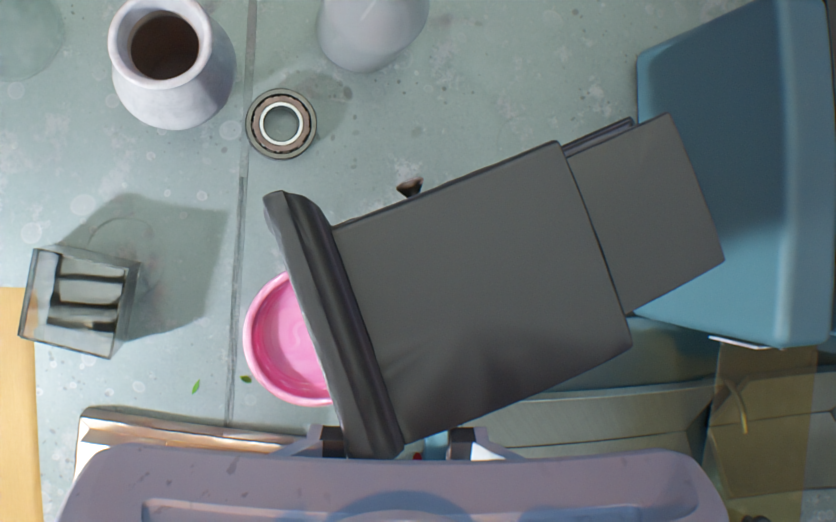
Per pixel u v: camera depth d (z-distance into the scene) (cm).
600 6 68.6
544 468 20.5
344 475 21.6
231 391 65.6
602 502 17.8
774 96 43.8
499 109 67.8
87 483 21.2
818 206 41.2
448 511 18.8
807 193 41.3
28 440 65.5
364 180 67.4
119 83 58.5
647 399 54.3
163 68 68.6
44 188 68.3
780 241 41.9
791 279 40.8
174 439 62.1
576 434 57.8
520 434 57.5
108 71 69.4
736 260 47.3
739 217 47.6
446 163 67.4
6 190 68.4
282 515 19.7
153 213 67.7
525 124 67.5
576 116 67.4
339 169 67.6
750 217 46.1
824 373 52.9
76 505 19.8
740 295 46.1
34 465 65.2
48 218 67.9
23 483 65.0
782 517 61.1
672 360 63.0
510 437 57.8
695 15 68.2
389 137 67.8
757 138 45.9
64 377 66.2
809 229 41.0
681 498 16.5
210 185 67.8
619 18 68.4
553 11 68.7
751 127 46.8
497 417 55.7
